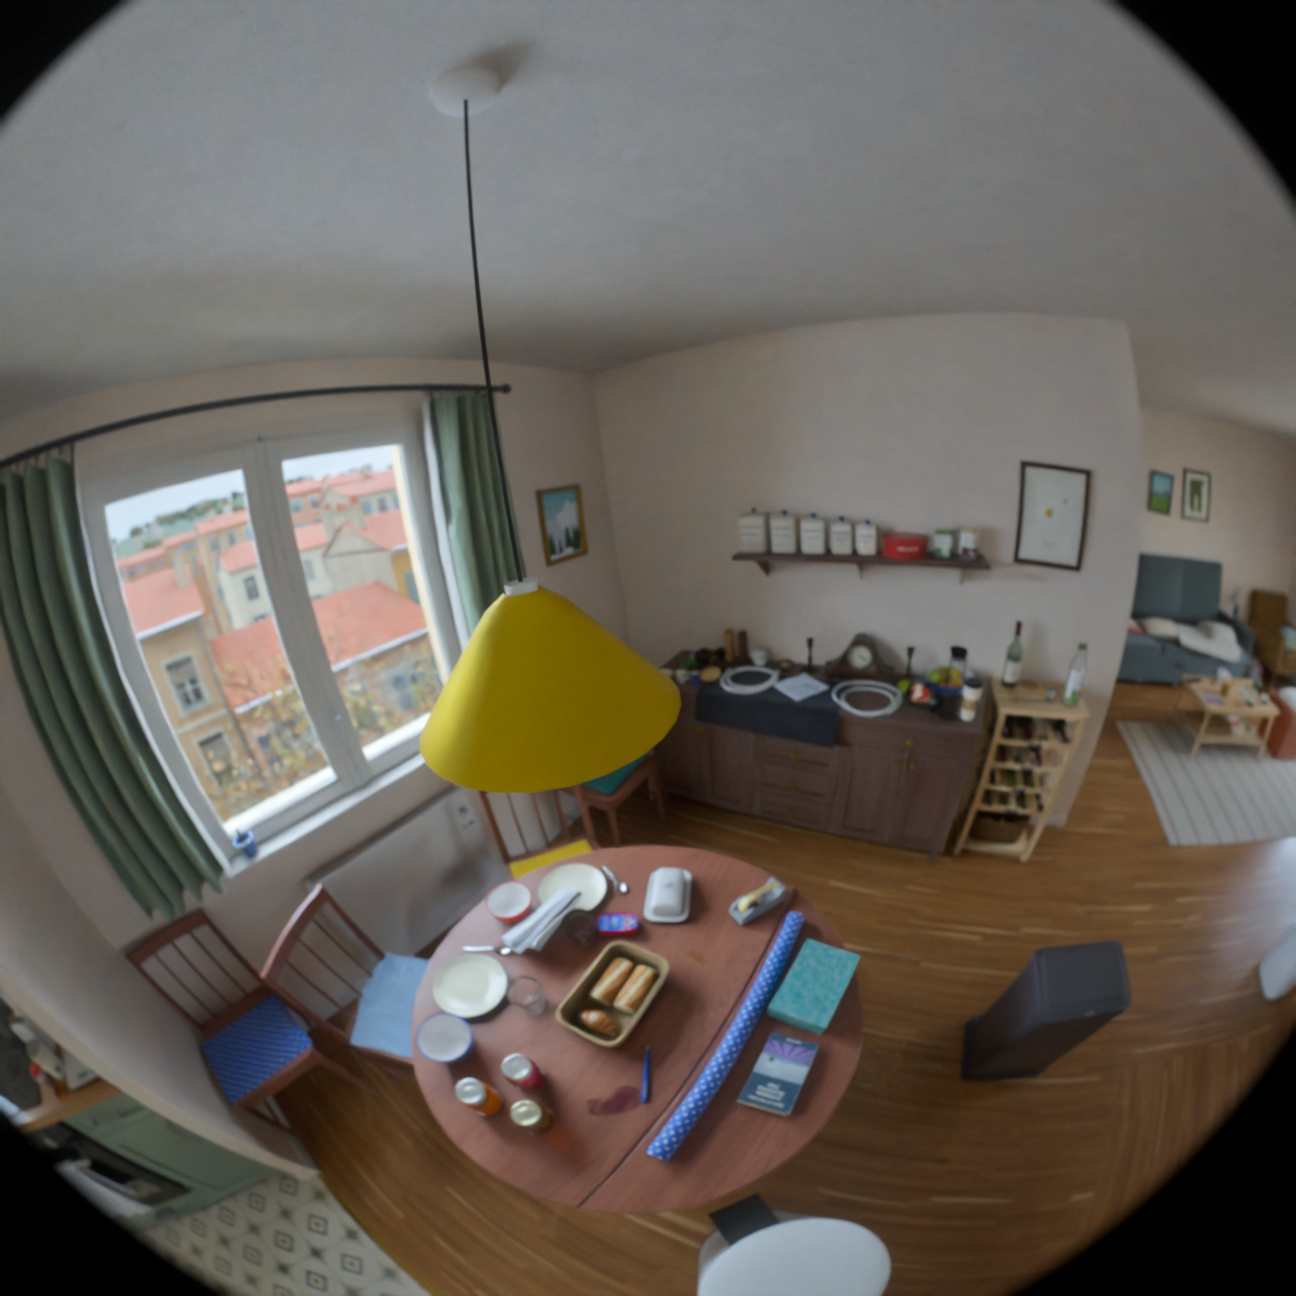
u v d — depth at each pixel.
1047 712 1.266
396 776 1.505
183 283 0.464
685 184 0.645
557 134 0.457
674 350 2.032
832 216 0.733
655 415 2.243
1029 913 1.157
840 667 1.954
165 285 0.432
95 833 0.585
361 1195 0.406
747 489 2.102
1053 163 0.264
